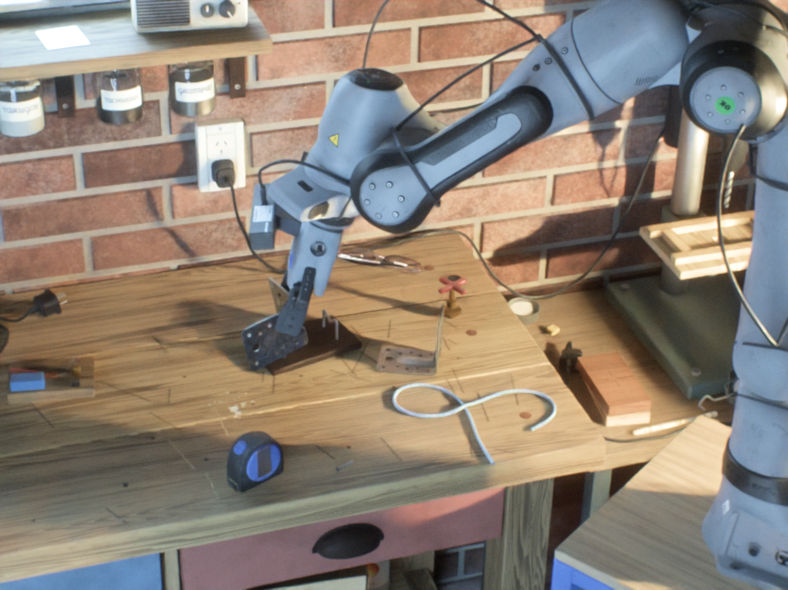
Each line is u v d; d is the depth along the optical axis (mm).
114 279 2467
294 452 2092
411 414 2165
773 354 1714
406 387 2220
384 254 2547
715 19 1683
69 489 2017
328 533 2125
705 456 2138
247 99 2382
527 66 1715
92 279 2464
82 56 2095
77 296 2421
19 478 2035
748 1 1720
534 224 2672
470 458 2087
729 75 1592
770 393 1742
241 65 2344
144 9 2147
